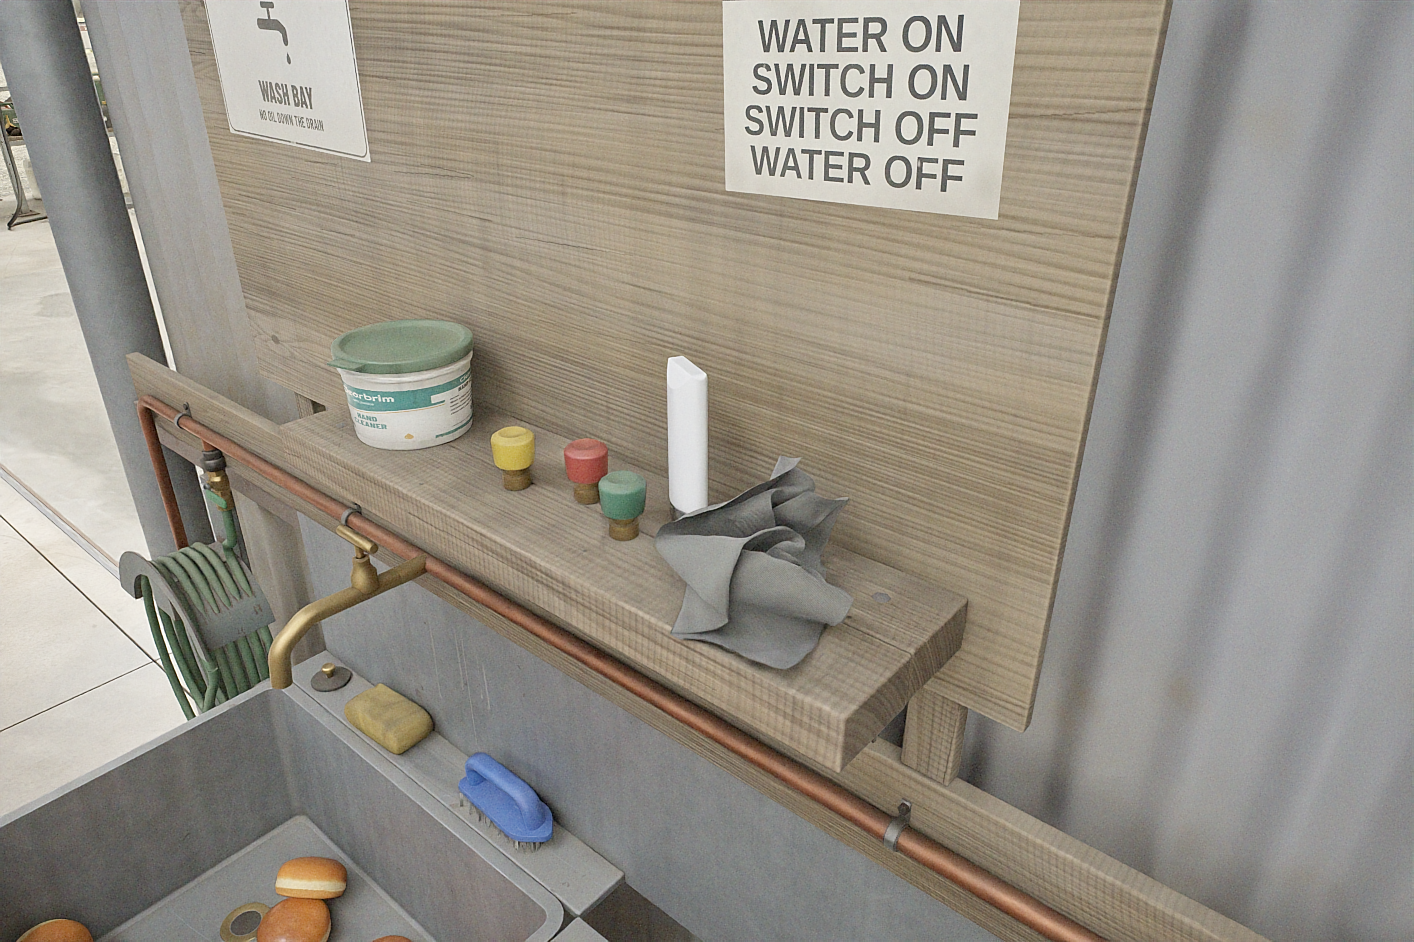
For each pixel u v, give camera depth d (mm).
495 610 1103
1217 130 600
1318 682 679
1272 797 733
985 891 751
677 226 736
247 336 1666
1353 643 650
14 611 3164
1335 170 571
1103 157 519
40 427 4507
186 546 1826
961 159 571
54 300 6381
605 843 1192
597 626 690
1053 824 878
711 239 718
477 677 1265
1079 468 599
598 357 849
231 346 1725
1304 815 715
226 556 1679
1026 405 598
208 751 1446
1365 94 548
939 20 551
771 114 646
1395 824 681
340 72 956
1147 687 776
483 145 852
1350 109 557
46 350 5484
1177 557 721
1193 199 626
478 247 908
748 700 607
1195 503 700
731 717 922
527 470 817
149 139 1657
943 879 809
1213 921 664
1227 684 719
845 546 736
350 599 1110
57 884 1321
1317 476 637
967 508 653
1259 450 651
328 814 1523
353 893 1461
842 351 675
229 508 1592
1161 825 798
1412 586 619
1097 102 512
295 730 1509
